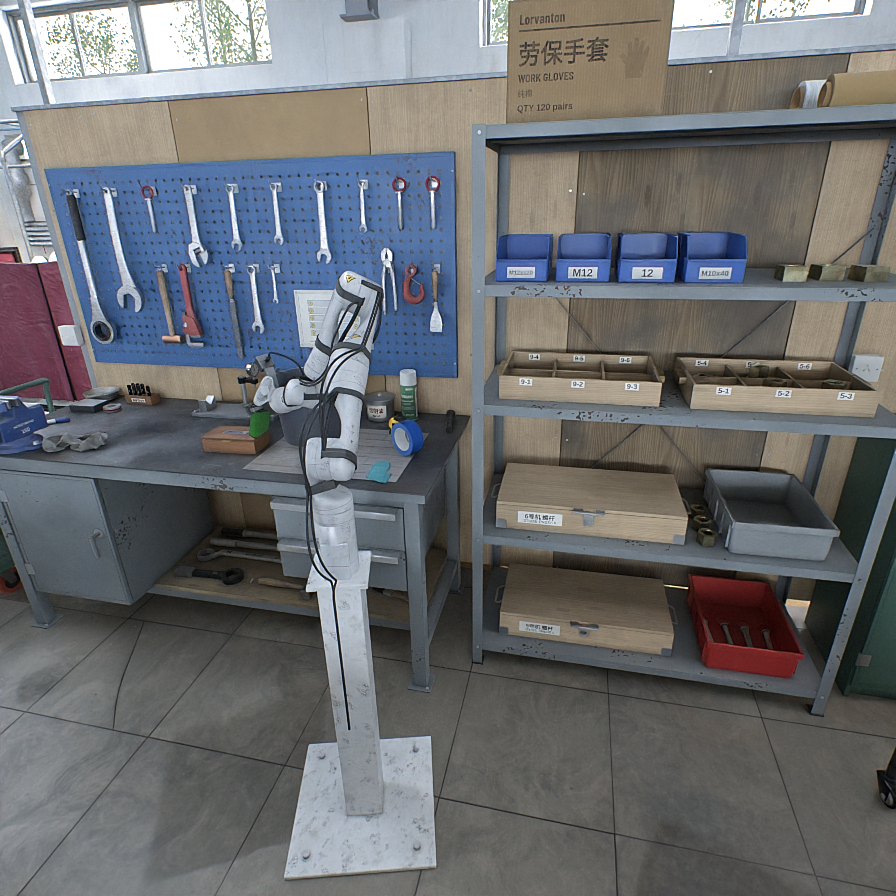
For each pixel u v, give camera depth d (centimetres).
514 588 224.0
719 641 208.7
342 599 131.0
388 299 217.0
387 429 217.3
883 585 177.9
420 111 191.2
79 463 193.6
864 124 145.1
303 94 197.3
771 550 176.4
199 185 216.1
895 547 173.3
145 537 228.3
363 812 160.2
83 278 243.5
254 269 219.8
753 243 184.5
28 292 262.5
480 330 164.9
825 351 192.1
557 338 210.5
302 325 228.7
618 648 206.4
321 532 124.9
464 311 214.3
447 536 244.7
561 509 189.6
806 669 196.0
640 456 221.1
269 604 224.7
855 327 186.0
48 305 263.4
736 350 198.3
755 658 191.4
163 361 250.9
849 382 170.1
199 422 228.7
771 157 174.5
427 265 208.7
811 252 181.9
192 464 190.7
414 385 220.9
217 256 225.8
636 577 229.0
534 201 194.2
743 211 181.7
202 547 258.7
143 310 243.0
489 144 168.7
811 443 204.8
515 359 206.3
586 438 223.1
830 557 176.7
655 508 186.4
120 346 252.9
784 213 179.4
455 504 237.5
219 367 245.5
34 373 280.9
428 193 198.8
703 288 147.8
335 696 142.5
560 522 191.3
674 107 175.1
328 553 126.3
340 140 200.5
